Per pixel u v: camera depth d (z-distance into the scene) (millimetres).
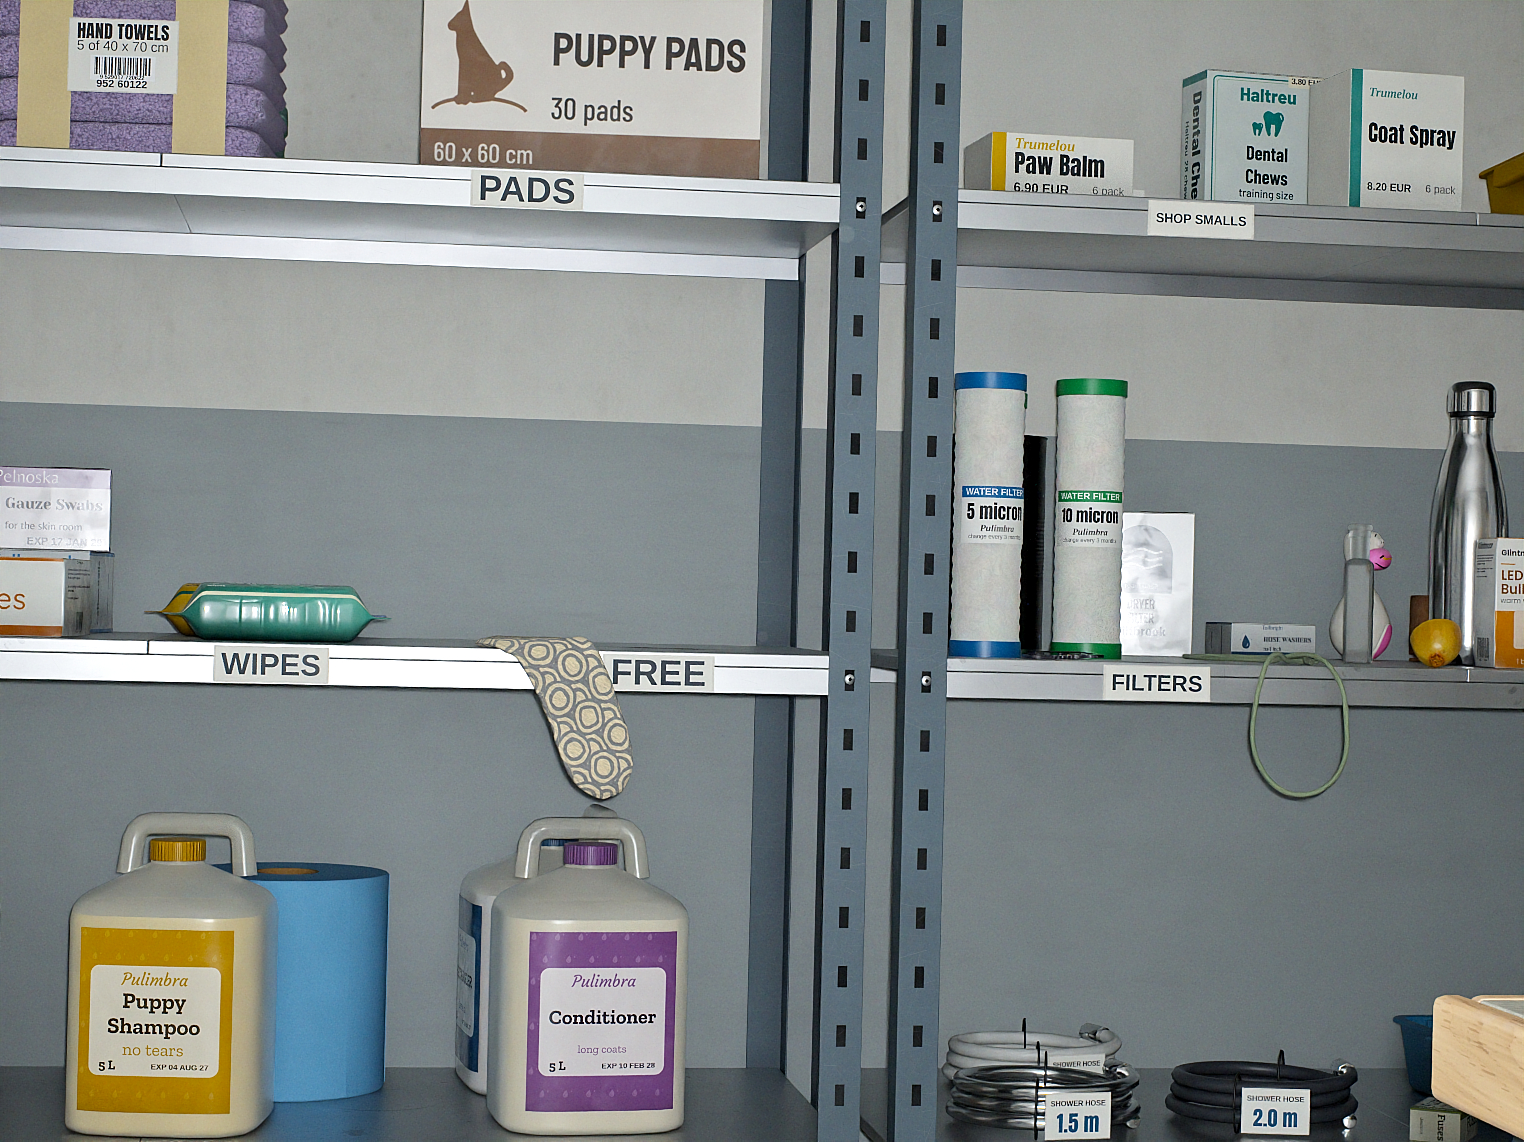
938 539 2445
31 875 2786
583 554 2865
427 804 2841
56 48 2419
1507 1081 868
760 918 2871
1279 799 2965
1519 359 3005
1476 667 2612
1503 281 2924
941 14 2449
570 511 2863
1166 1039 2945
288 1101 2607
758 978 2870
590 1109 2475
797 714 2894
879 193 2440
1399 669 2505
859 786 2434
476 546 2850
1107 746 2939
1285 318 2970
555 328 2863
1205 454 2956
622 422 2871
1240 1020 2957
